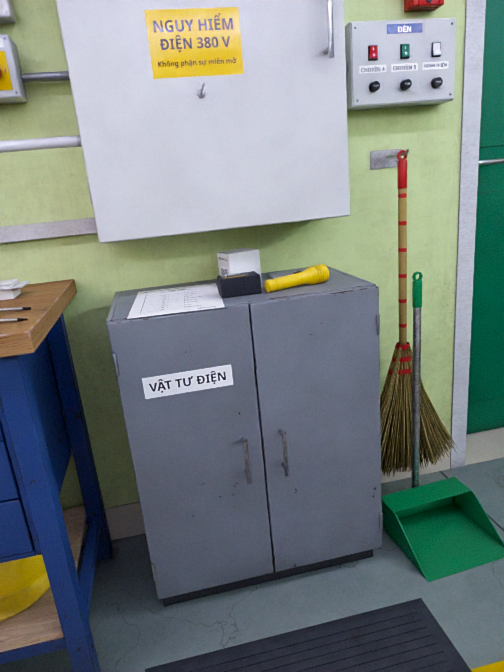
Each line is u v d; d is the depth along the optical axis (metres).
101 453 1.479
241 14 1.048
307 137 1.146
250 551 1.251
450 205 1.490
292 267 1.442
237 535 1.229
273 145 1.136
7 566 1.107
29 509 0.947
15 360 0.852
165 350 1.059
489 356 1.880
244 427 1.150
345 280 1.209
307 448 1.201
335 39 1.100
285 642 1.149
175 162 1.102
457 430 1.723
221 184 1.136
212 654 1.141
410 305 1.556
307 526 1.266
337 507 1.269
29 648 1.027
